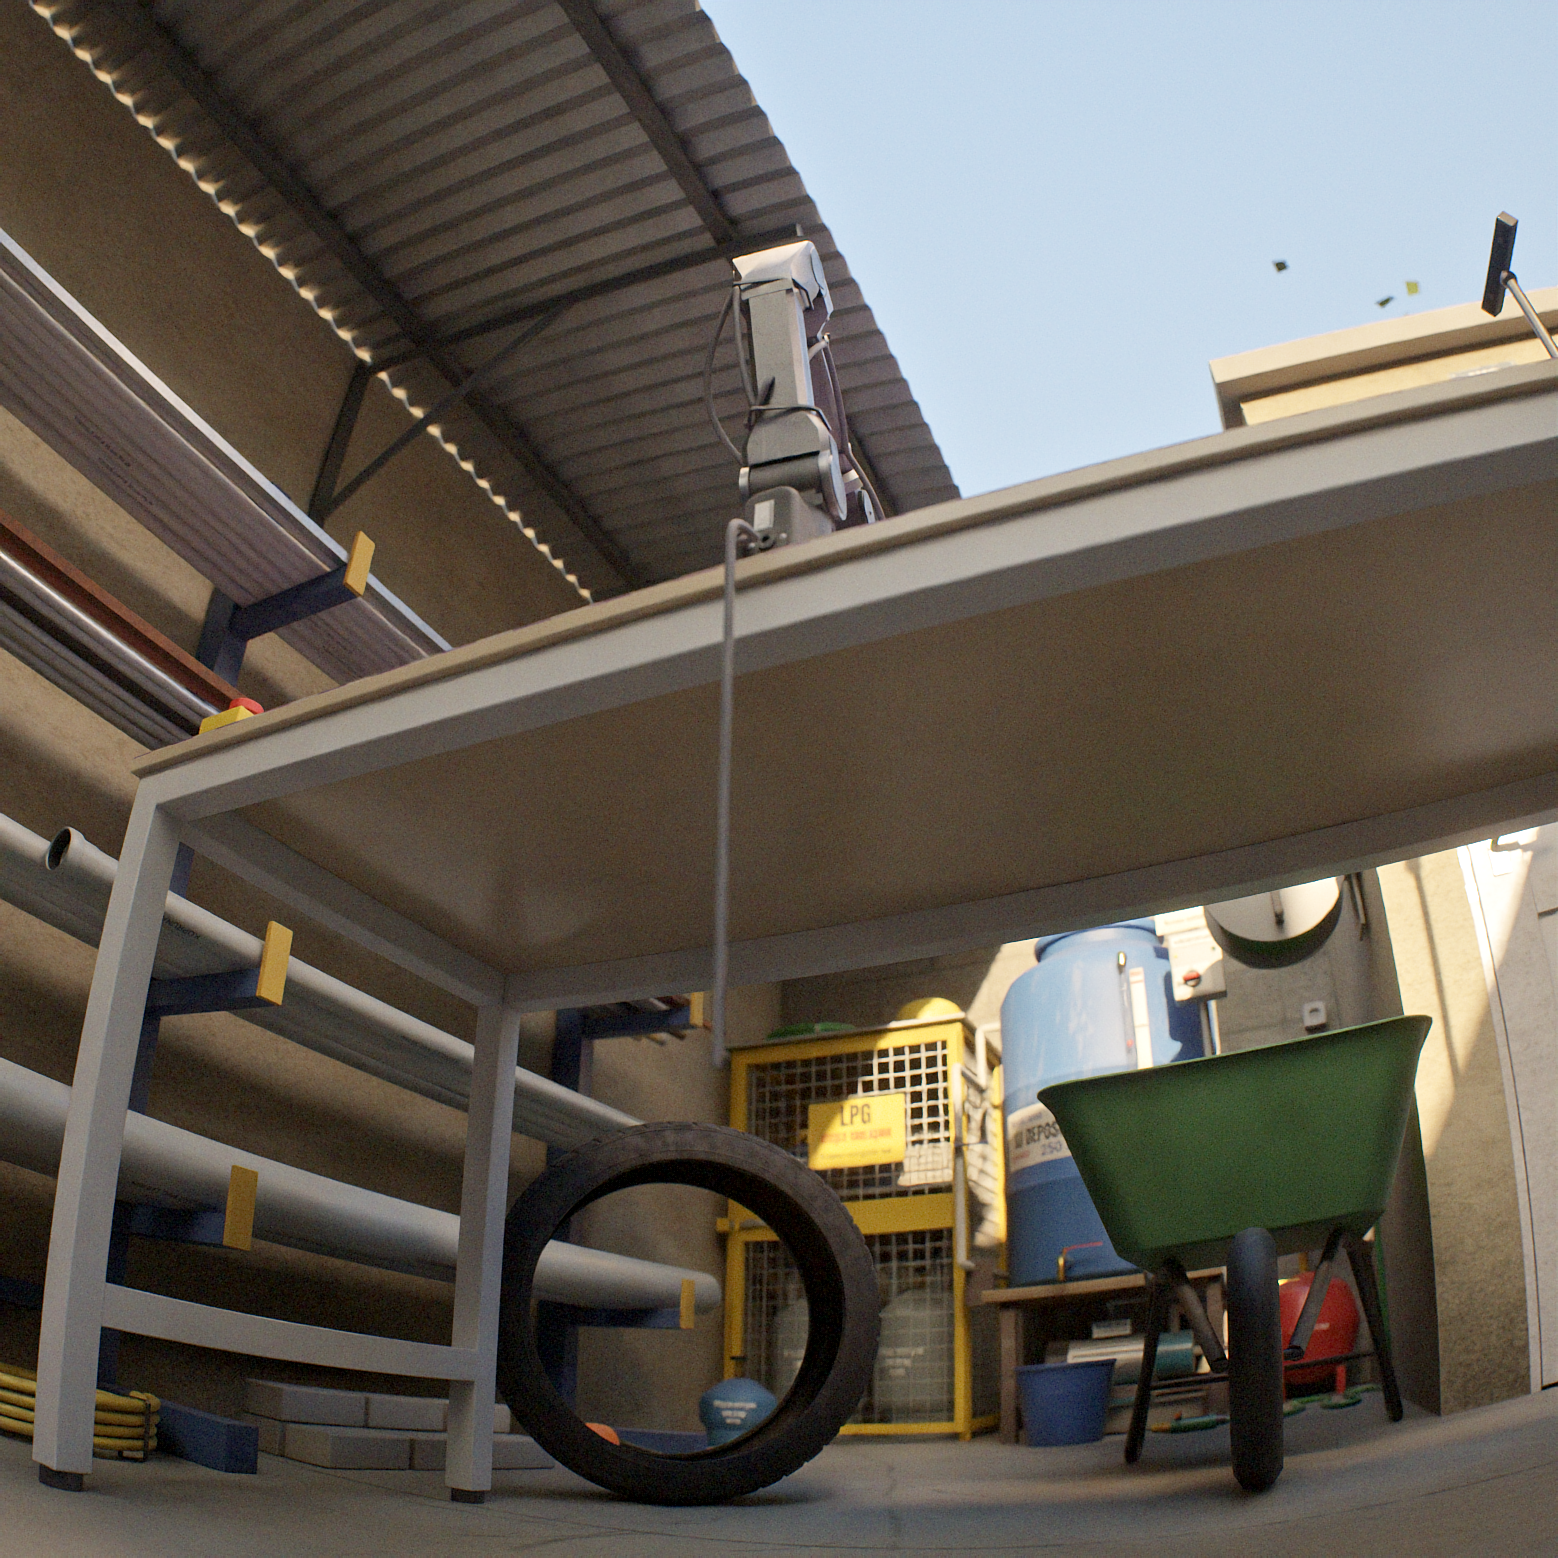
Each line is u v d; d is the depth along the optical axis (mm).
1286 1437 1675
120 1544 643
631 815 1220
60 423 1618
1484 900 1791
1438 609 871
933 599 826
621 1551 1007
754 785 1159
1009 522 809
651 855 1302
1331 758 1089
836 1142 3329
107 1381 1373
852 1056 3705
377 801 1212
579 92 1968
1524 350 2220
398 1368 1243
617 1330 2795
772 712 1045
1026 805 1184
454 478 2993
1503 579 828
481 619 2987
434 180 2203
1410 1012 1775
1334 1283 2650
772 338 1051
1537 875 1754
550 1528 1132
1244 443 736
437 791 1188
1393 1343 2113
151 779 1165
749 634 870
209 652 2010
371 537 2625
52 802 1684
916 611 839
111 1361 1394
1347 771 1111
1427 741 1055
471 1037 2579
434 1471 1611
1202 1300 3049
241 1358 1723
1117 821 1212
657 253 2338
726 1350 3165
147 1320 948
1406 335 2325
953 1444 2639
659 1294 2378
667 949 1549
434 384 2788
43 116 1787
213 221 2251
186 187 2176
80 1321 876
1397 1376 2017
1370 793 1151
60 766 1713
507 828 1255
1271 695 996
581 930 1501
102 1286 914
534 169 2163
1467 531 783
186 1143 1398
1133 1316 3125
